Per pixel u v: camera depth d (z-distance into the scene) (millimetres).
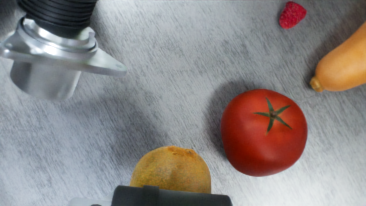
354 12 404
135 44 383
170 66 384
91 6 348
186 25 388
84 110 374
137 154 375
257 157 326
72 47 320
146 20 386
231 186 379
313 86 379
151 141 377
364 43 359
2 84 370
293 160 336
